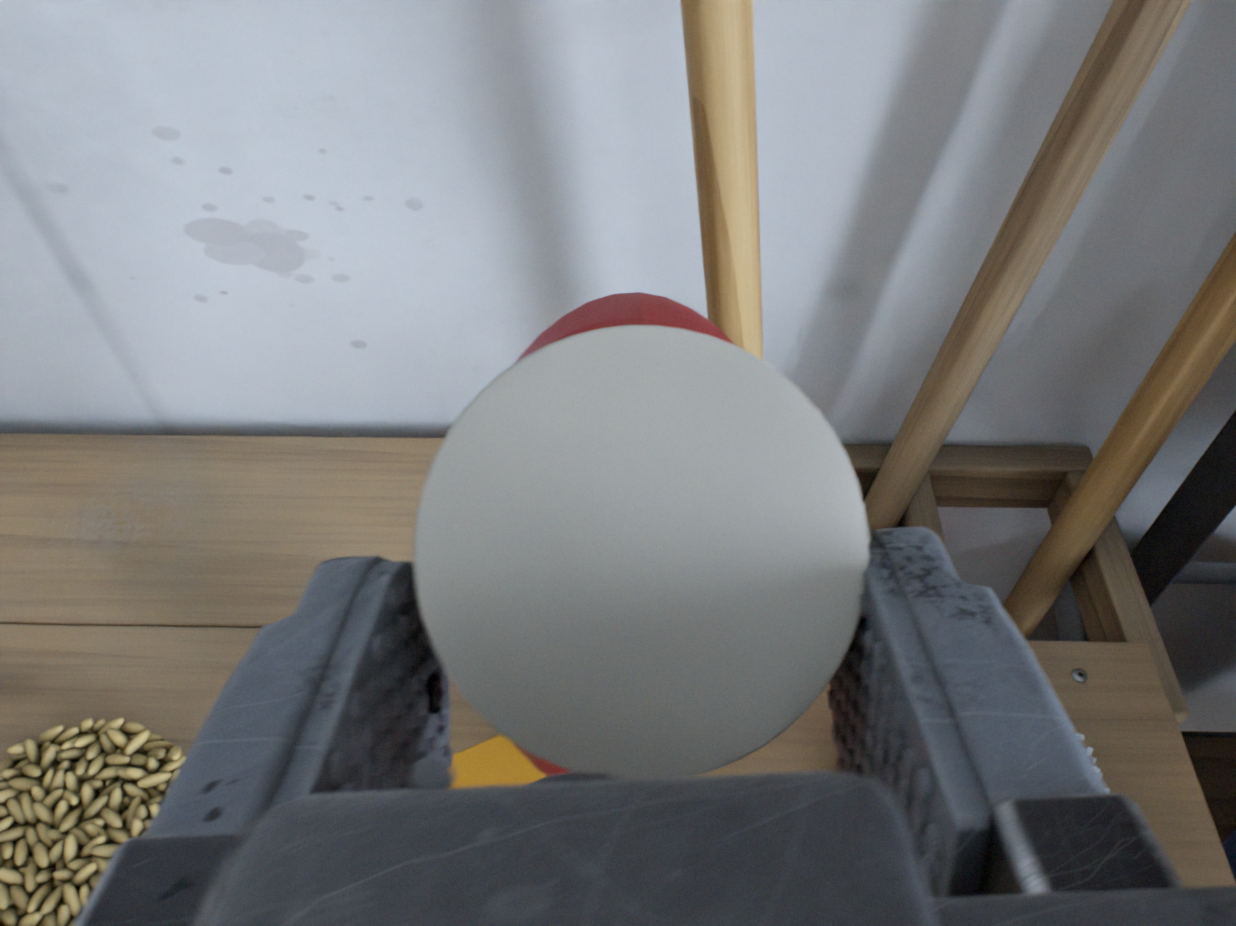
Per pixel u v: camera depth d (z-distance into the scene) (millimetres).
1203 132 408
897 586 100
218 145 425
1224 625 738
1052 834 70
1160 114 402
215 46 389
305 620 100
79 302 502
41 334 521
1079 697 440
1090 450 576
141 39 387
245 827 77
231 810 78
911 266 469
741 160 331
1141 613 491
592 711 101
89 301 501
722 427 103
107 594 484
